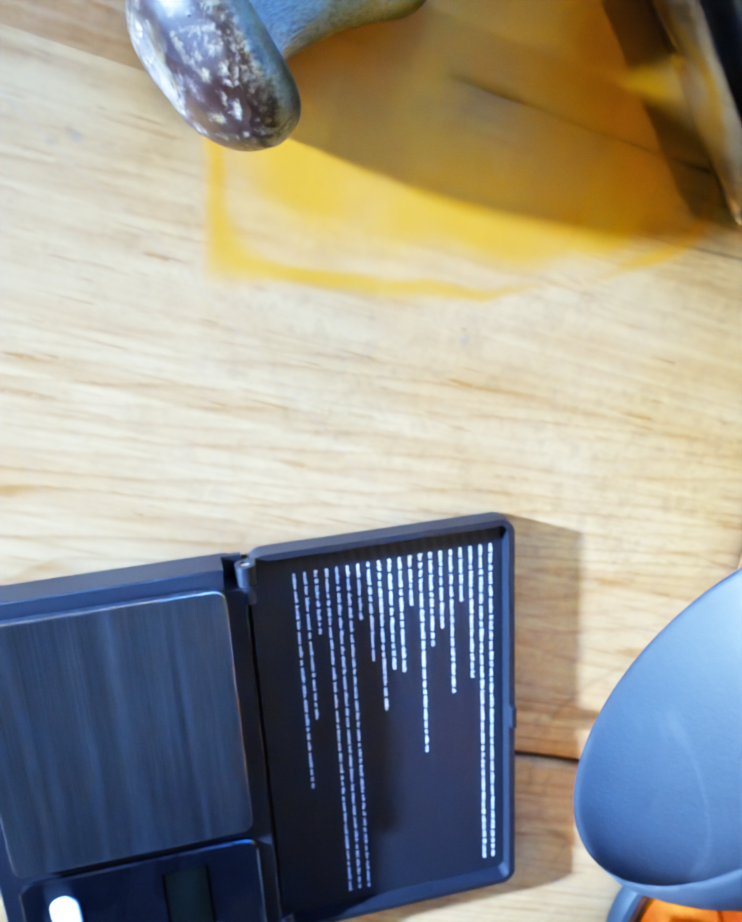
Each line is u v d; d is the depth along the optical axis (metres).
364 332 0.200
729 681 0.097
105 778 0.205
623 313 0.212
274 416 0.201
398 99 0.185
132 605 0.194
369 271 0.195
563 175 0.198
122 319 0.187
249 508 0.207
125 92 0.174
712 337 0.220
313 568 0.213
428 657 0.229
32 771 0.201
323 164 0.186
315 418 0.203
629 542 0.233
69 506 0.197
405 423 0.209
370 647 0.224
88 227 0.180
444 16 0.182
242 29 0.145
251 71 0.147
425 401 0.208
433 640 0.227
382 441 0.209
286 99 0.151
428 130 0.188
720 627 0.100
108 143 0.176
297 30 0.160
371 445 0.209
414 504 0.216
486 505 0.220
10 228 0.177
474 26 0.184
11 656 0.191
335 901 0.247
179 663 0.200
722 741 0.094
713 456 0.231
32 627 0.190
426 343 0.204
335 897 0.247
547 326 0.209
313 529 0.212
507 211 0.198
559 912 0.270
